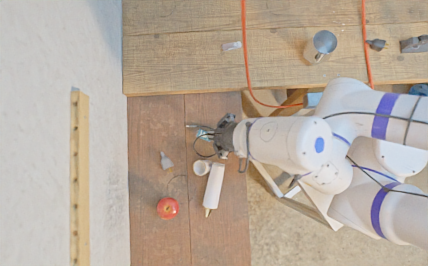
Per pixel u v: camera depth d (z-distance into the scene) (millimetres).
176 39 789
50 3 433
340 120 516
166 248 768
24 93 361
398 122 451
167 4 802
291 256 1752
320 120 426
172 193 785
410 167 678
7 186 323
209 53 784
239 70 778
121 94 770
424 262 1744
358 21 794
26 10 374
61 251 428
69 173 466
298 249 1757
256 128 501
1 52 324
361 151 748
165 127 806
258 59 782
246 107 1861
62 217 437
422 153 682
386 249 1754
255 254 1754
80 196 465
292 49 785
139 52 785
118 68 753
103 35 653
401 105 452
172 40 789
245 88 784
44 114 404
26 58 369
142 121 808
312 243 1760
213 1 802
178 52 785
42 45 406
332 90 545
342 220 704
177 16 797
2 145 319
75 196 462
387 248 1755
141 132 805
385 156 681
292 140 416
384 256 1749
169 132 805
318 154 427
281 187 1801
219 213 778
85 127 498
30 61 377
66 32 479
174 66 780
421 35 729
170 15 798
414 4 800
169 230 773
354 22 794
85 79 546
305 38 789
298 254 1753
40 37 402
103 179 612
